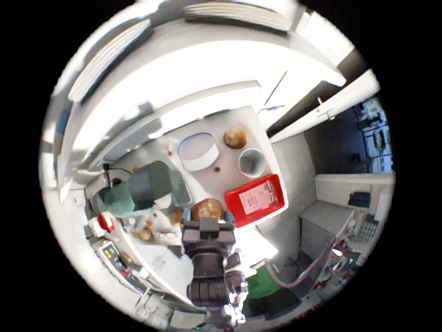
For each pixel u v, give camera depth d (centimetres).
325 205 98.9
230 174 43.9
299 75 24.1
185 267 80.9
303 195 129.4
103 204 21.8
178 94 25.8
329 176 98.4
